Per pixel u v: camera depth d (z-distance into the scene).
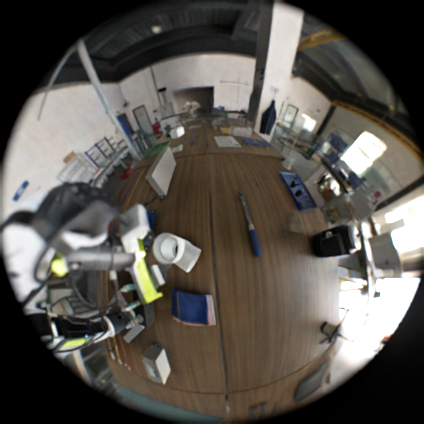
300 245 0.281
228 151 0.618
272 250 0.289
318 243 0.228
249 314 0.177
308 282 0.194
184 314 0.176
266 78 0.491
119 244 0.078
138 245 0.114
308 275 0.209
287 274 0.234
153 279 0.108
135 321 0.094
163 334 0.121
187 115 2.253
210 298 0.214
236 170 0.500
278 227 0.331
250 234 0.314
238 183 0.449
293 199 0.394
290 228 0.324
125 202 0.424
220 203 0.395
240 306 0.198
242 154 0.597
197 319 0.168
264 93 0.772
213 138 0.773
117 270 0.071
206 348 0.101
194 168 0.520
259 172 0.495
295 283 0.208
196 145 0.695
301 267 0.235
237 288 0.234
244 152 0.615
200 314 0.178
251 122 1.567
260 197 0.406
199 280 0.253
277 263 0.262
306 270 0.223
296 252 0.270
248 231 0.332
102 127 1.204
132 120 2.618
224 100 2.823
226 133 0.864
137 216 0.079
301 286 0.194
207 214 0.372
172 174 0.505
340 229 0.141
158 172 0.348
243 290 0.229
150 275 0.109
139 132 1.747
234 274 0.260
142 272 0.101
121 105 1.476
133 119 2.652
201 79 1.737
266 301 0.195
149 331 0.116
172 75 1.302
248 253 0.293
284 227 0.329
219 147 0.656
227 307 0.200
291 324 0.114
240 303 0.204
